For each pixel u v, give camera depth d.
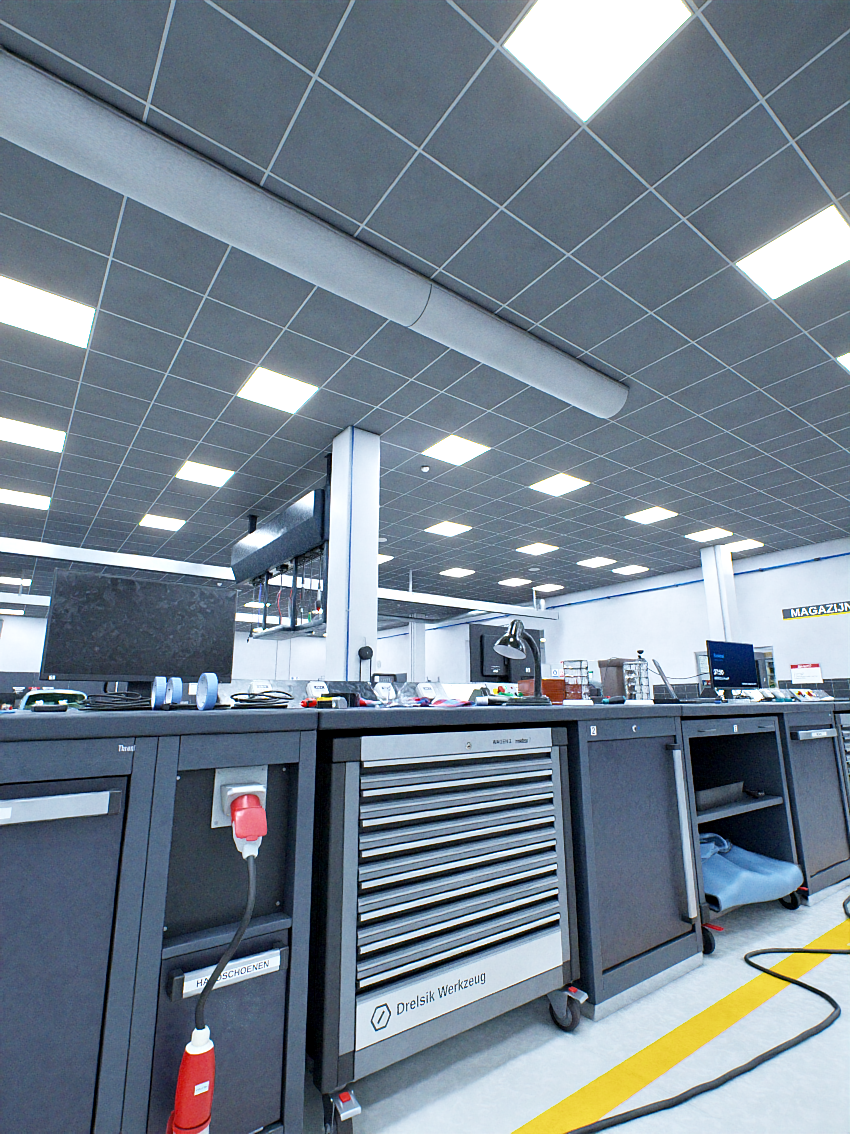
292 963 1.283
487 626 3.206
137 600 1.768
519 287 3.968
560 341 4.566
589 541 10.247
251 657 22.494
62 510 8.409
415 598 12.148
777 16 2.409
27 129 2.650
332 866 1.392
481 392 5.306
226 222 3.175
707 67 2.600
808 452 6.648
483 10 2.379
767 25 2.440
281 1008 1.263
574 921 1.847
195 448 6.408
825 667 10.123
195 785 1.279
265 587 7.637
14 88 2.541
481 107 2.767
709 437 6.249
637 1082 1.528
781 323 4.370
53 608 1.622
